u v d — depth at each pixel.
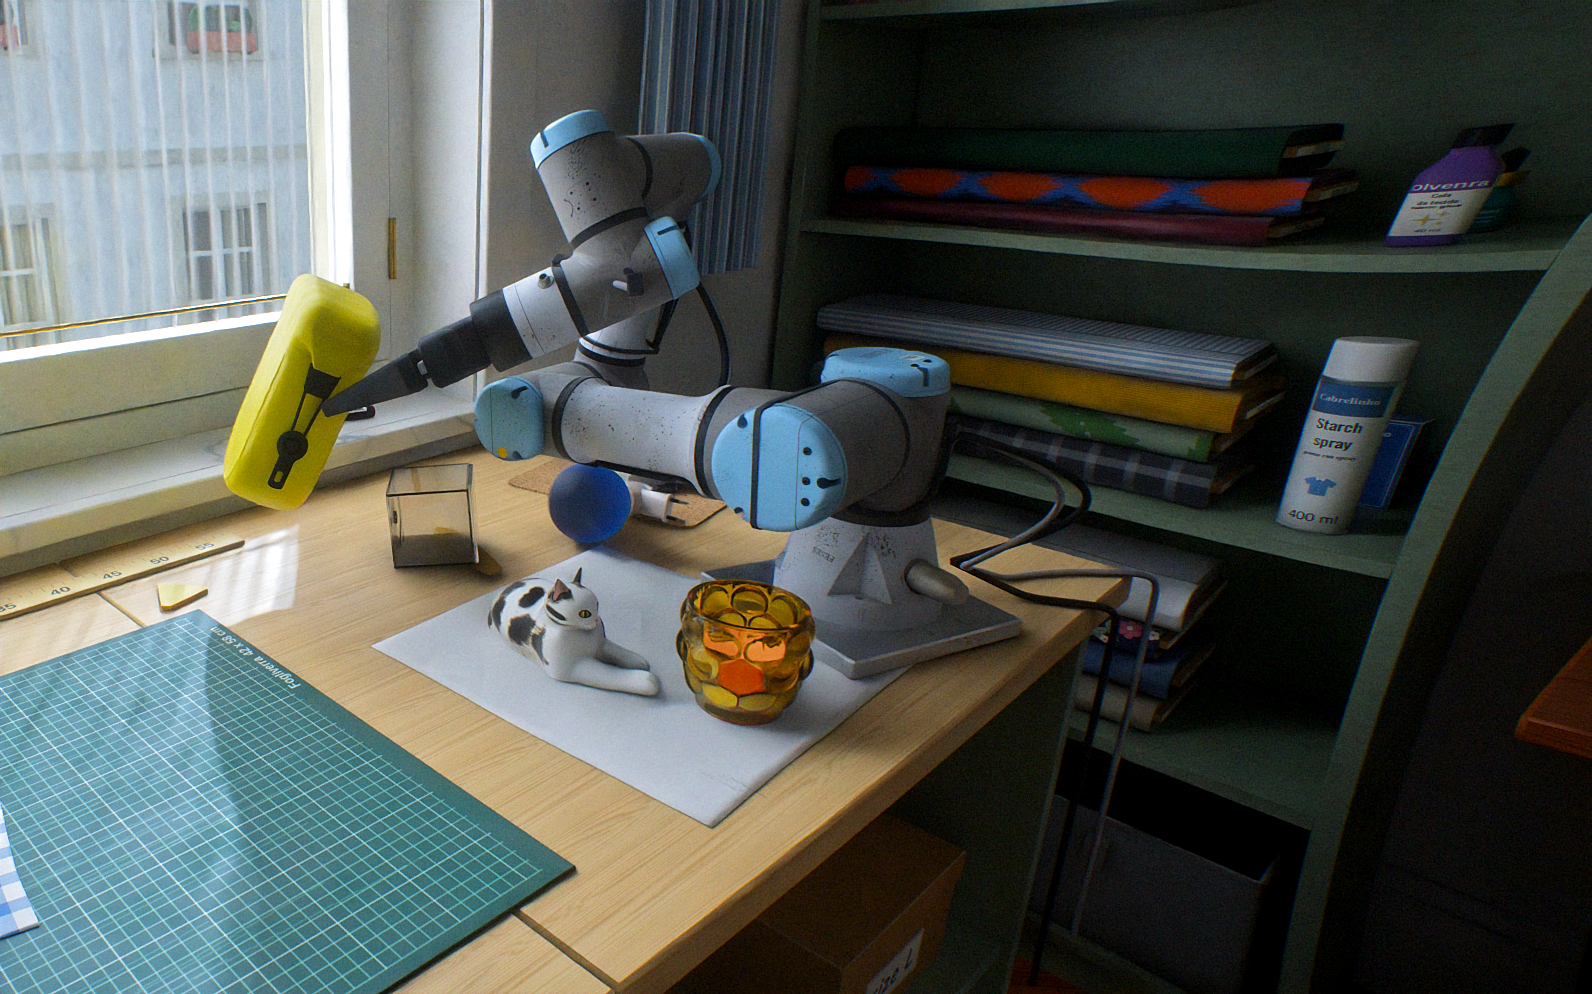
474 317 0.826
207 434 1.244
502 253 1.310
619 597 0.913
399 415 1.307
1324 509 1.277
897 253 1.897
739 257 1.510
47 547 1.016
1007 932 1.060
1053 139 1.402
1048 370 1.472
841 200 1.668
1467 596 1.417
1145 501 1.401
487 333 0.820
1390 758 1.399
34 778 0.675
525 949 0.533
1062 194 1.411
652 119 1.344
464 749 0.700
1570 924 1.509
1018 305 1.759
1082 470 1.461
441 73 1.287
